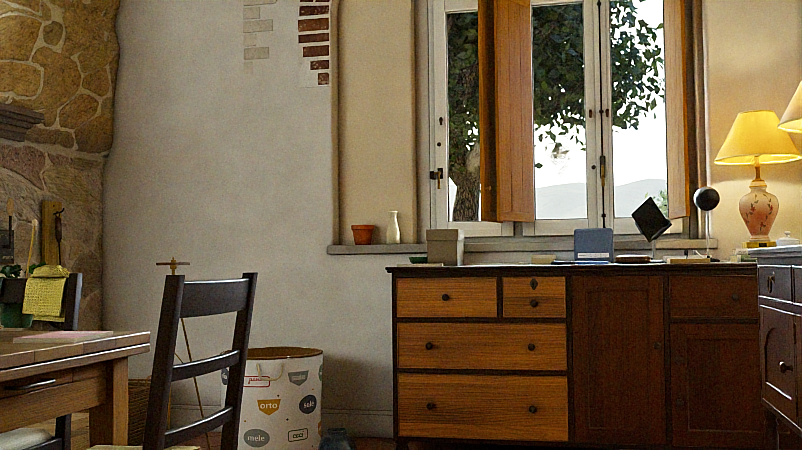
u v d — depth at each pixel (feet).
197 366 5.834
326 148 15.308
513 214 14.429
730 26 13.823
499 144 14.204
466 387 12.756
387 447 14.025
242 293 6.458
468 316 12.778
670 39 14.147
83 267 15.609
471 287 12.794
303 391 13.206
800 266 7.323
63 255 15.063
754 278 11.899
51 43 14.328
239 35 15.773
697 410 12.027
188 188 15.893
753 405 11.863
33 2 13.895
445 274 12.890
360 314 15.053
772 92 13.642
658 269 12.139
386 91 15.502
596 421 12.334
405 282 13.026
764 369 9.032
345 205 15.600
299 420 13.151
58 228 14.576
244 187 15.640
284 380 13.033
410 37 15.454
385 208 15.426
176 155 15.973
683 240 13.774
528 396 12.544
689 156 14.587
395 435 12.974
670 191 14.279
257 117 15.632
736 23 13.804
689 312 12.077
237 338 6.615
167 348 5.417
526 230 15.027
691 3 14.667
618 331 12.310
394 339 13.032
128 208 16.159
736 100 13.761
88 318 15.750
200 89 15.911
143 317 16.006
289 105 15.499
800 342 7.413
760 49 13.706
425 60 15.696
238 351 6.563
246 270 15.571
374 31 15.596
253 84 15.674
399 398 12.981
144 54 16.202
